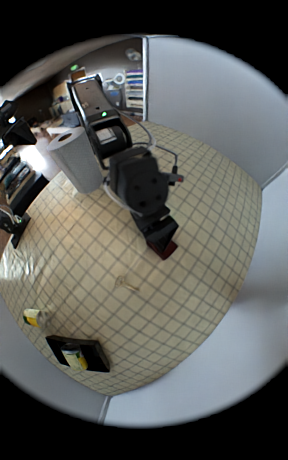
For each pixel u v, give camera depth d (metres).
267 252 0.257
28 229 0.377
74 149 0.227
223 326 0.237
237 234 0.362
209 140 0.494
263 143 0.240
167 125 0.577
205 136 0.488
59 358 0.179
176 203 0.398
